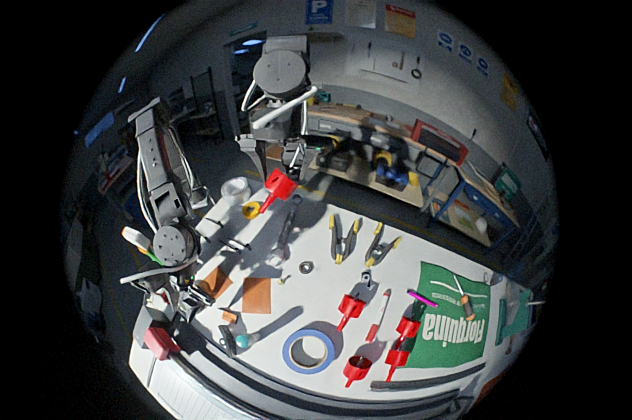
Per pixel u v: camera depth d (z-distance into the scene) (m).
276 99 0.183
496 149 0.814
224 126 2.585
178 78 1.666
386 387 0.183
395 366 0.202
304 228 0.468
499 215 0.832
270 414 0.137
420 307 0.315
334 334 0.292
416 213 1.733
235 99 2.314
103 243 1.028
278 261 0.386
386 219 1.650
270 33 0.963
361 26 0.665
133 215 1.112
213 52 1.215
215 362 0.213
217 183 1.930
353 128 1.247
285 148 0.455
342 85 1.423
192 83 1.763
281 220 0.482
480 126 0.824
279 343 0.274
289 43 0.124
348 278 0.378
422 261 0.400
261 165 0.265
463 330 0.232
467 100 0.729
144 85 1.678
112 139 1.587
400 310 0.318
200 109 2.362
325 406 0.163
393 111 1.417
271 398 0.174
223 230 0.449
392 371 0.195
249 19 0.708
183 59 1.230
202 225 0.455
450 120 1.077
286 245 0.431
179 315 0.267
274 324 0.302
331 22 0.715
